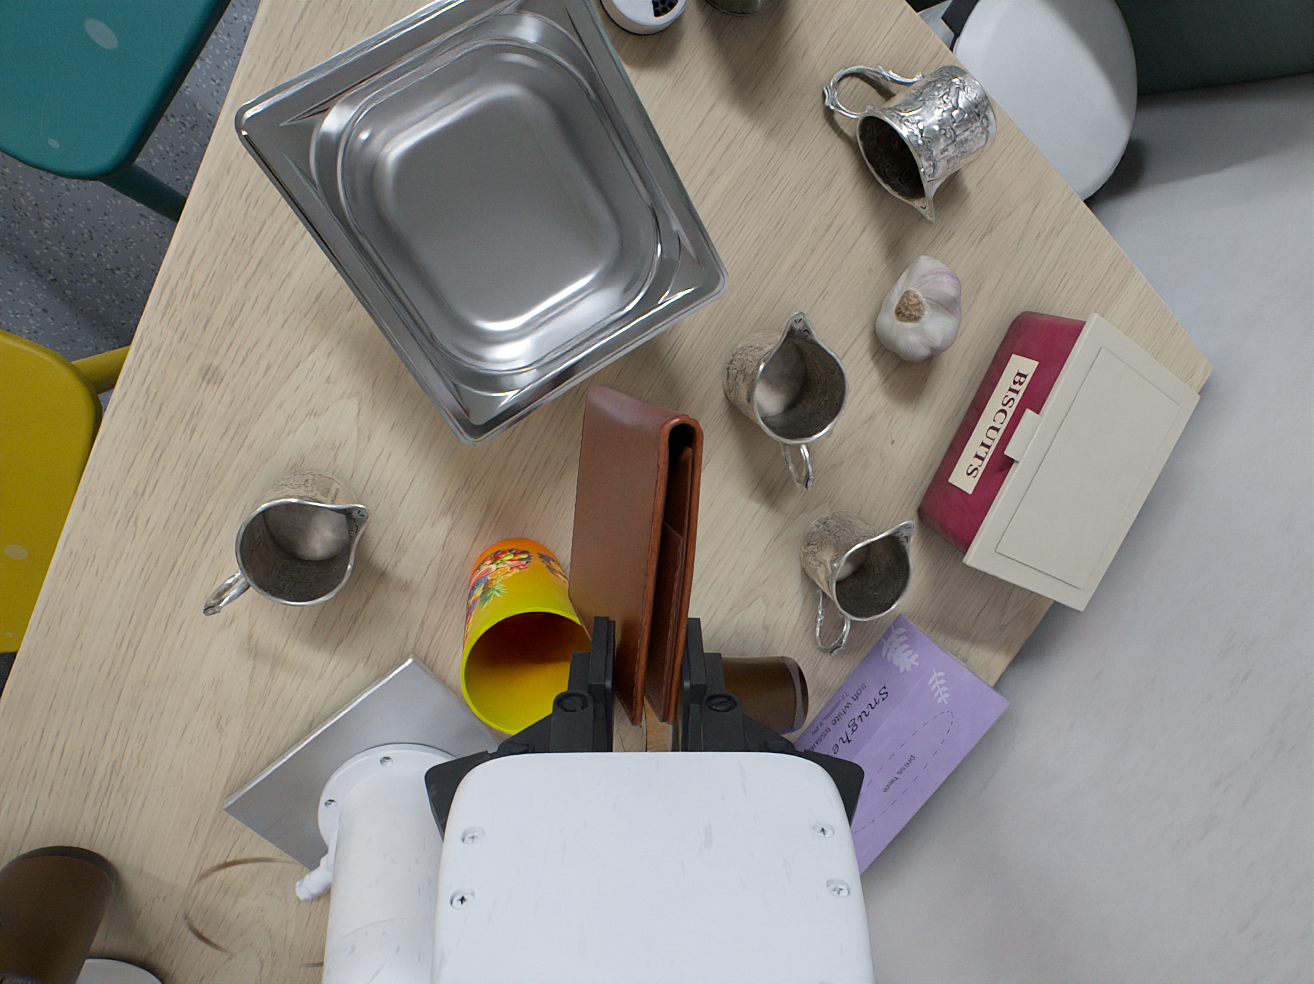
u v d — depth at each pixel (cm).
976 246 53.6
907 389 57.1
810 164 46.4
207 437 39.7
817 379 51.8
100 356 61.6
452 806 18.3
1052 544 57.4
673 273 38.0
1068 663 72.7
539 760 19.7
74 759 44.4
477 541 49.6
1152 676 65.4
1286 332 65.7
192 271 35.9
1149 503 71.7
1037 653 75.9
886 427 57.9
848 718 65.4
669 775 19.8
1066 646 73.5
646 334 38.6
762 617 61.5
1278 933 50.2
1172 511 69.4
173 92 51.5
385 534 46.8
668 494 25.5
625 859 17.0
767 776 20.4
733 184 45.3
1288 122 73.1
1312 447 60.5
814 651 65.1
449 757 54.3
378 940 39.7
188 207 34.7
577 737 21.6
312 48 33.8
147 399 37.6
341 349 40.8
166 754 46.7
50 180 79.7
